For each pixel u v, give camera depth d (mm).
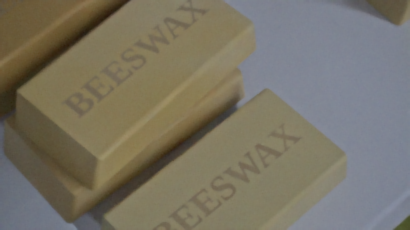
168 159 362
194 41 350
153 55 347
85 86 339
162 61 345
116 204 352
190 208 333
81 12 360
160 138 351
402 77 385
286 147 347
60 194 342
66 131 329
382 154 366
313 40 394
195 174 341
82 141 327
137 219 331
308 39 394
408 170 363
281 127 352
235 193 337
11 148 355
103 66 343
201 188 338
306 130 352
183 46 349
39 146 344
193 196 336
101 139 328
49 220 642
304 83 382
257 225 331
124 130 330
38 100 335
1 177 573
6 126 350
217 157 344
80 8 358
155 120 338
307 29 397
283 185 339
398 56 391
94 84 339
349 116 375
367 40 395
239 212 333
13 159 357
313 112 375
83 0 359
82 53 346
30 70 358
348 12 402
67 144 332
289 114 355
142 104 336
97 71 342
